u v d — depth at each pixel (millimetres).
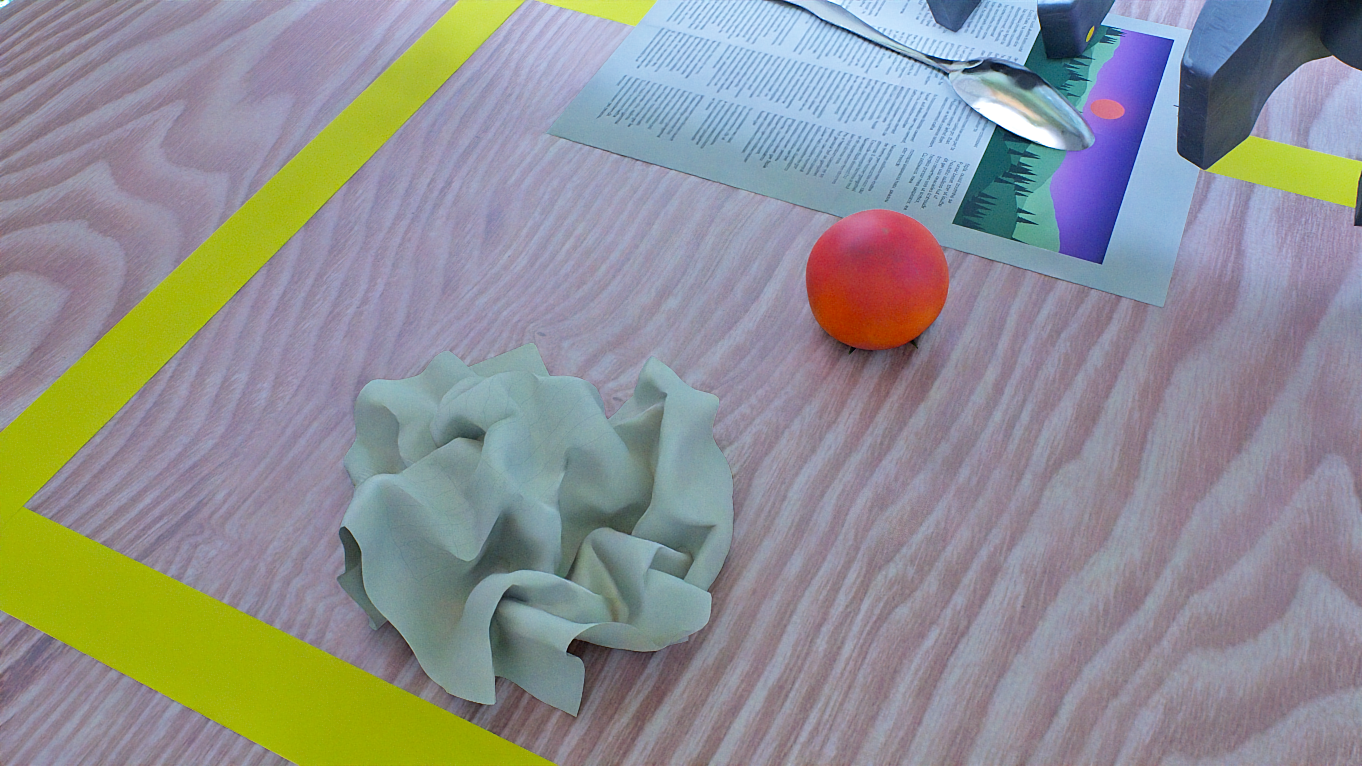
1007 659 362
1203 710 350
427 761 346
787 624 372
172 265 492
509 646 357
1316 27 438
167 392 445
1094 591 377
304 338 462
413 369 449
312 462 421
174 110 565
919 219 497
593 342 456
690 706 355
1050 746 344
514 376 385
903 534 393
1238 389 431
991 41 583
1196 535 390
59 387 448
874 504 402
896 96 555
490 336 460
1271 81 445
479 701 343
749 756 344
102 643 375
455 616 376
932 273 420
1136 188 506
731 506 391
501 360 440
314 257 493
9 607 385
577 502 384
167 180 529
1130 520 395
